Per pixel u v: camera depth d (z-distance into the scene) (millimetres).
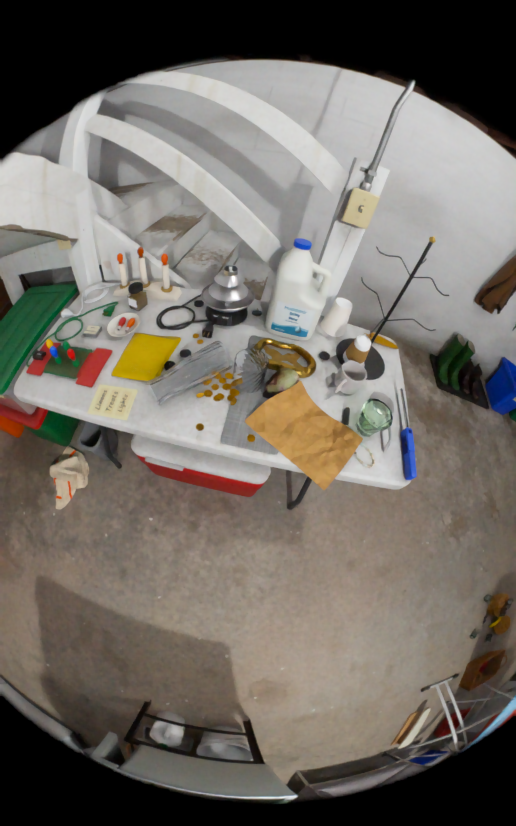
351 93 341
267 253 745
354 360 739
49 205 373
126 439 1326
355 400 738
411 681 878
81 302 751
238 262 1582
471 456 1673
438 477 1538
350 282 1705
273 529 1255
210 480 1118
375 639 1034
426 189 895
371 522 1342
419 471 1533
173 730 512
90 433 1126
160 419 618
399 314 1841
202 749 451
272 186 1146
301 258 593
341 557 1235
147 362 680
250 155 945
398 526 1351
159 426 609
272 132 353
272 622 1041
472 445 1723
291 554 1211
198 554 1142
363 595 1152
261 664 923
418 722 579
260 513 1281
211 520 1226
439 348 2015
